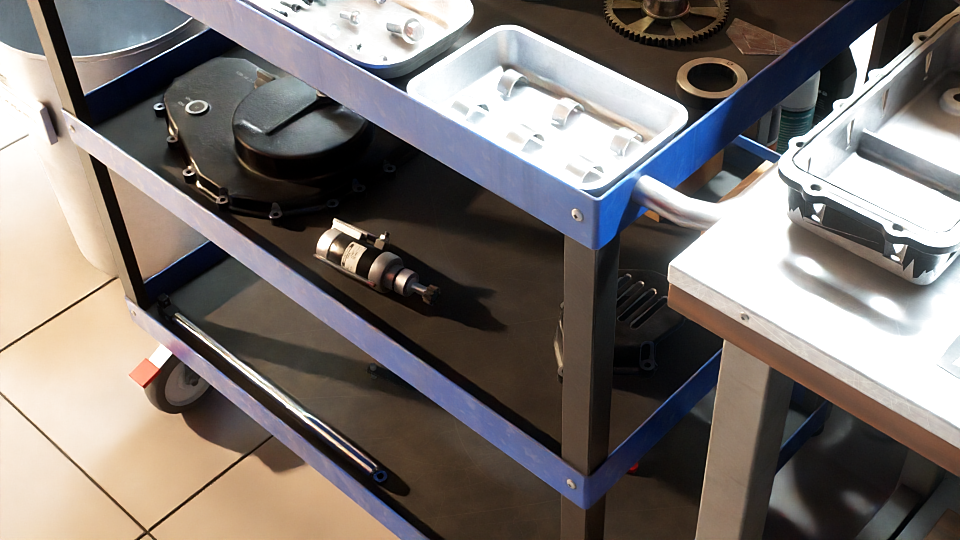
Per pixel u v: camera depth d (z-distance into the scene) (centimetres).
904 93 88.3
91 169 157.3
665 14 110.8
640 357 123.9
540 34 111.0
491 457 158.3
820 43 103.8
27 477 179.3
